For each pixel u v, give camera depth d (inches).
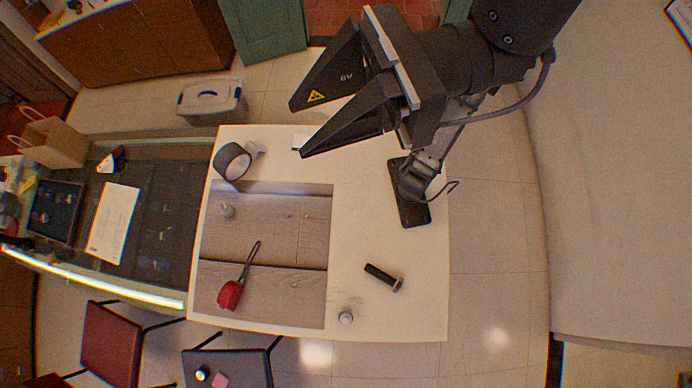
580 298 45.79
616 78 36.22
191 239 34.36
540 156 64.94
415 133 7.58
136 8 47.78
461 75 6.98
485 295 57.61
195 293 24.48
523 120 71.67
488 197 64.58
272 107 72.26
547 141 61.62
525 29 5.07
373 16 7.02
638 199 33.16
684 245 22.68
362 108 6.81
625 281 34.35
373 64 6.95
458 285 58.46
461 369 52.72
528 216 63.06
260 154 28.93
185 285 32.52
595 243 43.69
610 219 40.02
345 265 25.54
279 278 25.06
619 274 36.11
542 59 6.80
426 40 6.73
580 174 49.39
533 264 59.42
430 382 52.08
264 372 38.05
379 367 53.39
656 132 28.48
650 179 30.41
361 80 9.05
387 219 26.82
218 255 25.64
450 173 66.44
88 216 35.20
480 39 6.50
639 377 46.96
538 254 60.12
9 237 21.02
